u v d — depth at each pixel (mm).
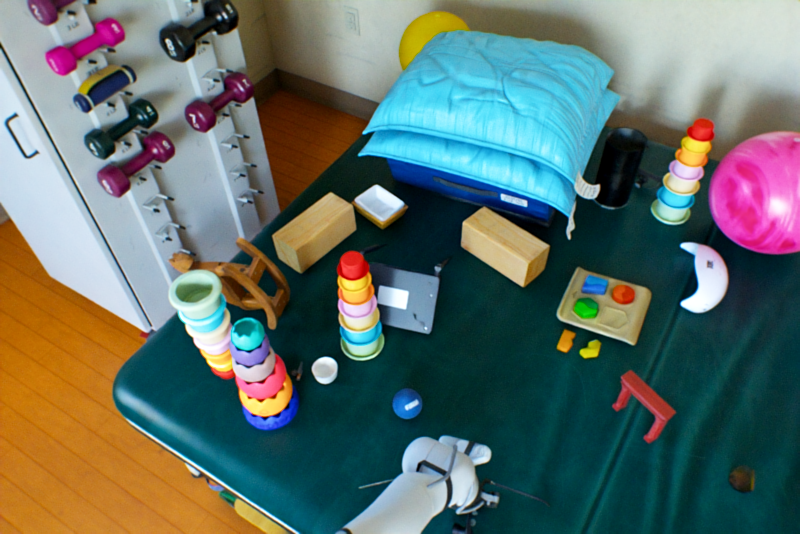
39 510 1783
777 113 1961
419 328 1503
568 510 1238
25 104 1372
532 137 1503
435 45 1713
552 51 1653
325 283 1632
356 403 1403
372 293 1363
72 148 1509
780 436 1325
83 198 1595
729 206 1543
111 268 1759
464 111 1546
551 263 1653
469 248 1673
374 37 2605
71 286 2092
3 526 1757
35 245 2001
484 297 1586
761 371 1428
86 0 1328
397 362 1472
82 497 1804
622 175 1686
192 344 1516
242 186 2065
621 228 1727
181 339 1527
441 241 1715
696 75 2015
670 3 1916
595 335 1505
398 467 1304
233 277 1369
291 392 1355
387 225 1748
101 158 1521
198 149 1867
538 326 1525
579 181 1558
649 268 1633
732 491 1253
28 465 1872
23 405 2003
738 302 1557
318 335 1526
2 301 2282
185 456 1368
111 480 1835
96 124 1526
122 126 1544
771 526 1210
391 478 1289
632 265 1641
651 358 1457
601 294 1563
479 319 1546
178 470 1849
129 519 1760
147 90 1630
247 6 2733
